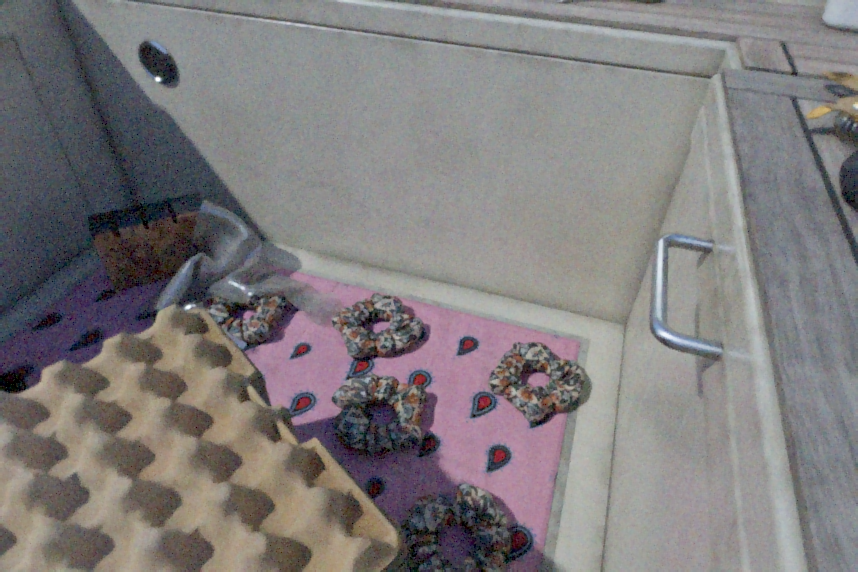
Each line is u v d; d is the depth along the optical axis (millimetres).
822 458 199
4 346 779
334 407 714
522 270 845
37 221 855
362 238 909
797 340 243
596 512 619
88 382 466
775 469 205
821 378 227
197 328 515
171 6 757
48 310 835
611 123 663
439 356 785
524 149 720
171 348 499
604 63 626
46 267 888
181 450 394
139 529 368
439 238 857
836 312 257
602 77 634
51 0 798
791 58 529
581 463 665
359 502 392
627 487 544
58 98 842
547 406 696
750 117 420
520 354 758
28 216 840
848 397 220
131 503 372
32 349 776
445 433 689
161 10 762
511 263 843
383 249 909
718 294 326
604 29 606
